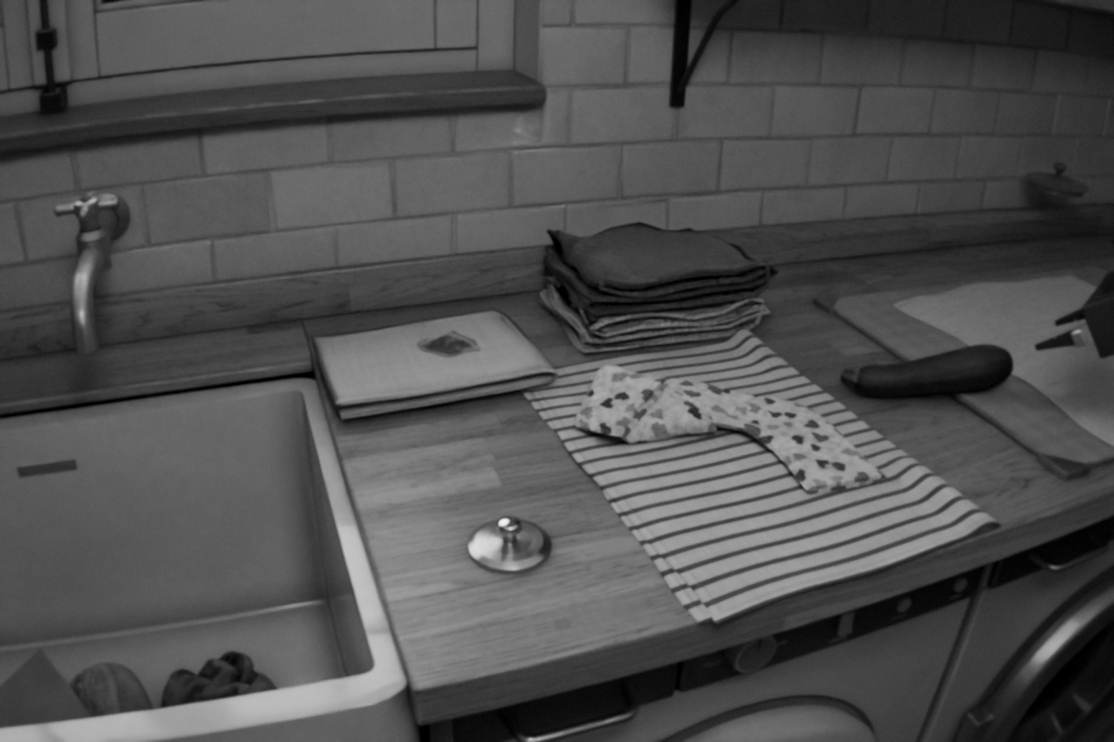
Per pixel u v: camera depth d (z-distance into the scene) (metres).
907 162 1.380
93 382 0.959
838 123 1.303
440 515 0.774
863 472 0.828
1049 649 1.032
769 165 1.293
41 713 0.822
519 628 0.653
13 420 0.906
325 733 0.598
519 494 0.806
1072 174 1.531
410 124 1.089
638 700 0.803
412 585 0.691
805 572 0.710
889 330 1.130
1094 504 0.815
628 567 0.719
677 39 1.154
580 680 0.646
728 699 0.862
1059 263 1.424
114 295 1.030
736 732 0.854
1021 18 1.340
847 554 0.731
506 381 0.964
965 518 0.766
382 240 1.141
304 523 1.067
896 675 0.962
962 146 1.407
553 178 1.186
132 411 0.936
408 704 0.627
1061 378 1.021
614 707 0.796
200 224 1.048
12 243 0.969
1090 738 1.240
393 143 1.092
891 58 1.288
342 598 0.851
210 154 1.017
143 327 1.051
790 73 1.240
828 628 0.860
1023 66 1.383
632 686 0.791
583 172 1.198
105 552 0.988
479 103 1.076
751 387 0.992
